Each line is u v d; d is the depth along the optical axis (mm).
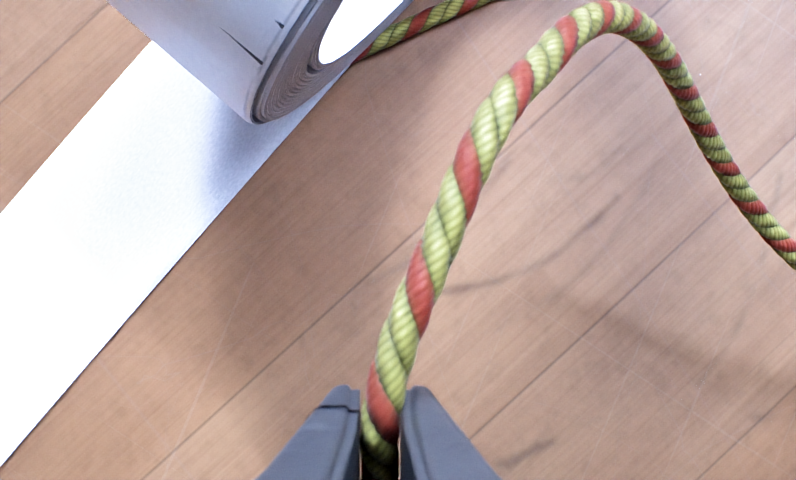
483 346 278
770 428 279
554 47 142
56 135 278
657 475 278
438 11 274
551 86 279
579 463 278
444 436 119
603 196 279
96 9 278
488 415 278
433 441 117
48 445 276
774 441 279
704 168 280
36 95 278
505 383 278
